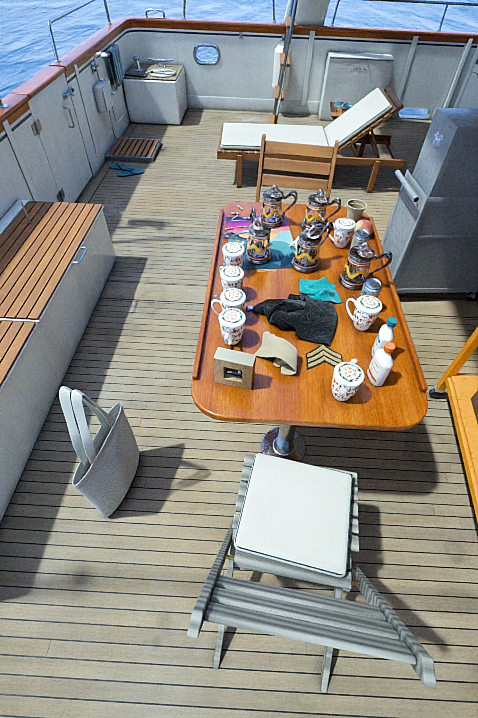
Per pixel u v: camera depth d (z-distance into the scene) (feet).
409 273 7.953
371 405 3.866
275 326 4.553
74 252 7.026
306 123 15.509
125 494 5.492
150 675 4.316
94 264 8.009
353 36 14.173
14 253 6.953
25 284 6.435
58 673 4.303
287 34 11.819
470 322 8.212
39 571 4.951
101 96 11.713
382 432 6.419
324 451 6.165
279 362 4.150
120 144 13.303
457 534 5.396
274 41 14.405
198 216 10.666
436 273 7.994
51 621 4.612
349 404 3.867
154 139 13.667
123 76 13.265
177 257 9.409
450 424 6.557
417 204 7.005
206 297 4.744
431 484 5.859
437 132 6.320
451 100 15.583
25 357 5.697
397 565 5.119
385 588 4.940
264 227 5.087
